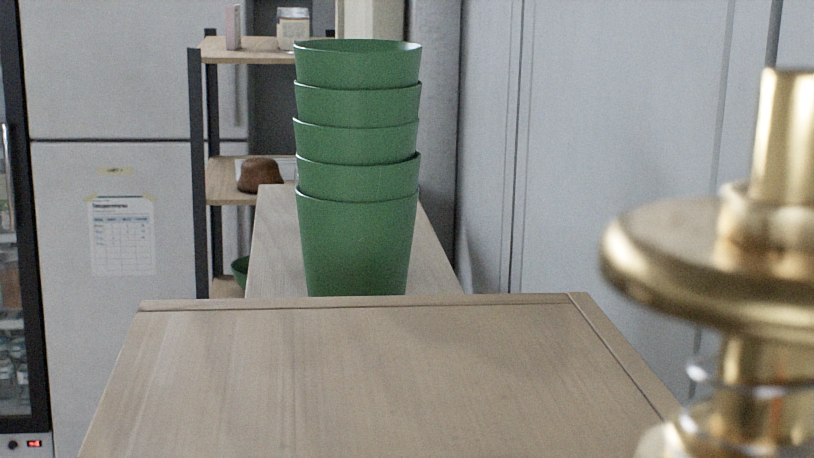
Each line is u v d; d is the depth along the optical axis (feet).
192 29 10.255
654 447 0.370
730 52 1.452
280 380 1.212
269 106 13.031
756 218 0.319
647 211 0.358
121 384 1.192
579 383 1.221
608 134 2.009
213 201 7.725
